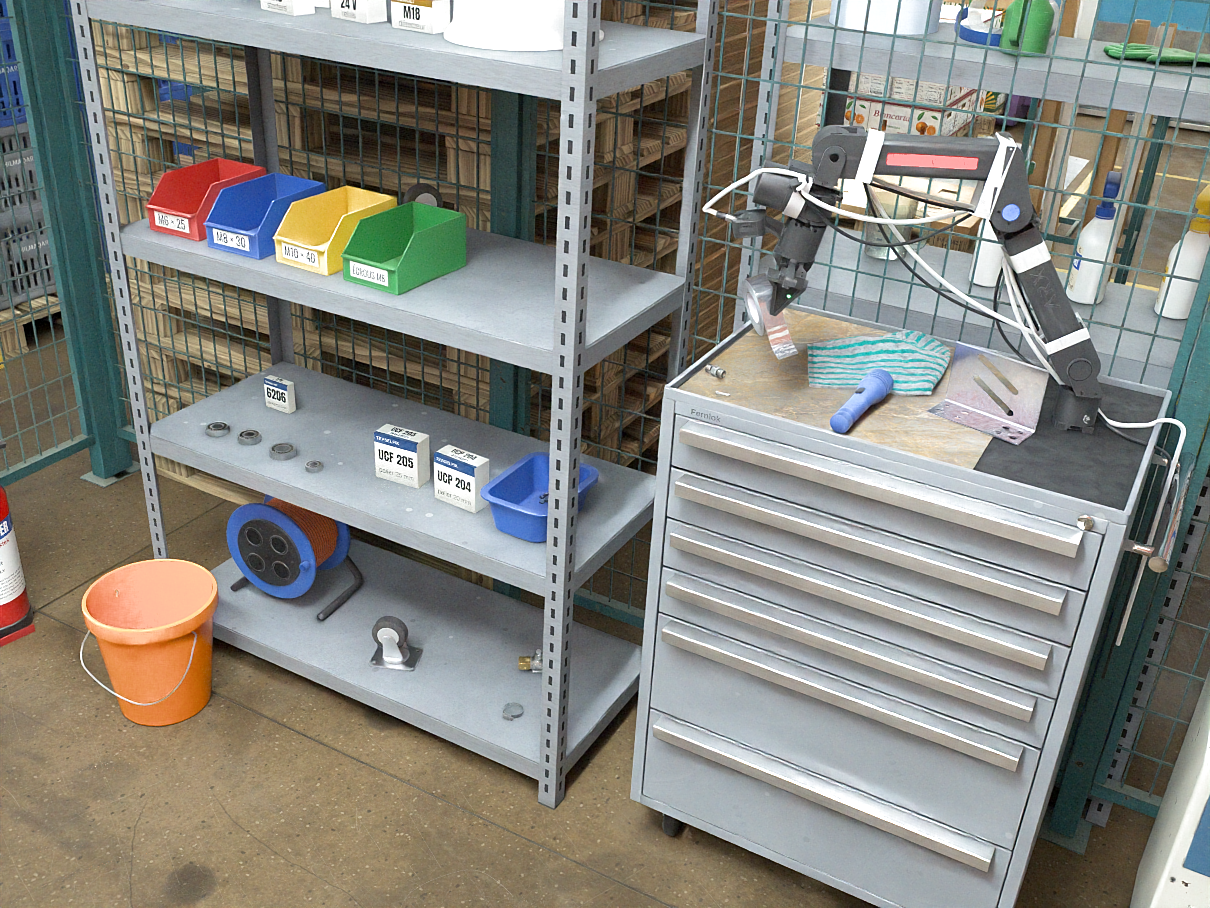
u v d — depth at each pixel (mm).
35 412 3769
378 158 2590
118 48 2832
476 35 1863
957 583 1710
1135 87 1879
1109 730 2284
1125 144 7696
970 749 1811
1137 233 4905
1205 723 1850
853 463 1758
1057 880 2308
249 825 2327
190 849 2268
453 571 3078
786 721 2006
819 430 1759
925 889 2004
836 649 1857
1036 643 1715
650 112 3234
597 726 2489
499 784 2456
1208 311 1888
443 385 2786
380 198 2323
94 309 3224
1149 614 2144
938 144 1655
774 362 1986
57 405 3818
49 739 2506
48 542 3141
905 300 2239
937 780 1905
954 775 1885
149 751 2489
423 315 2059
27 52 2868
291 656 2627
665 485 1934
